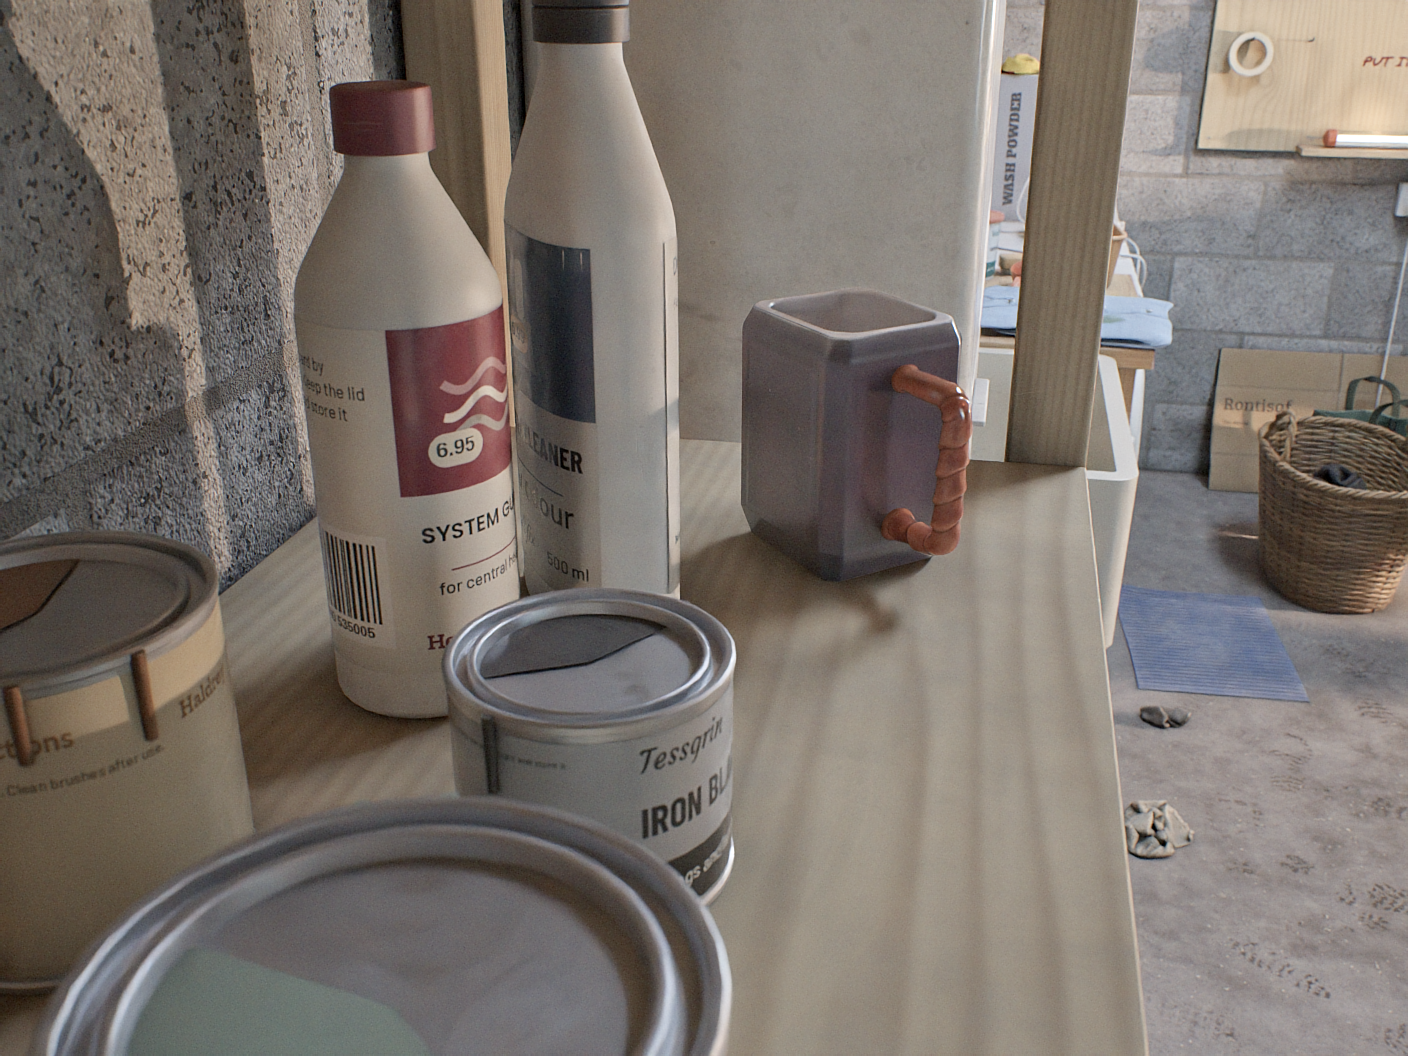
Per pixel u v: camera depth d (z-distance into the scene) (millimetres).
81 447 526
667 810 392
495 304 483
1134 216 4031
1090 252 721
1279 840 2558
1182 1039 2098
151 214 557
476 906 245
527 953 234
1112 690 3064
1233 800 2676
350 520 488
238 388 636
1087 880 431
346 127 452
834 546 615
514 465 767
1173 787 2717
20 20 476
